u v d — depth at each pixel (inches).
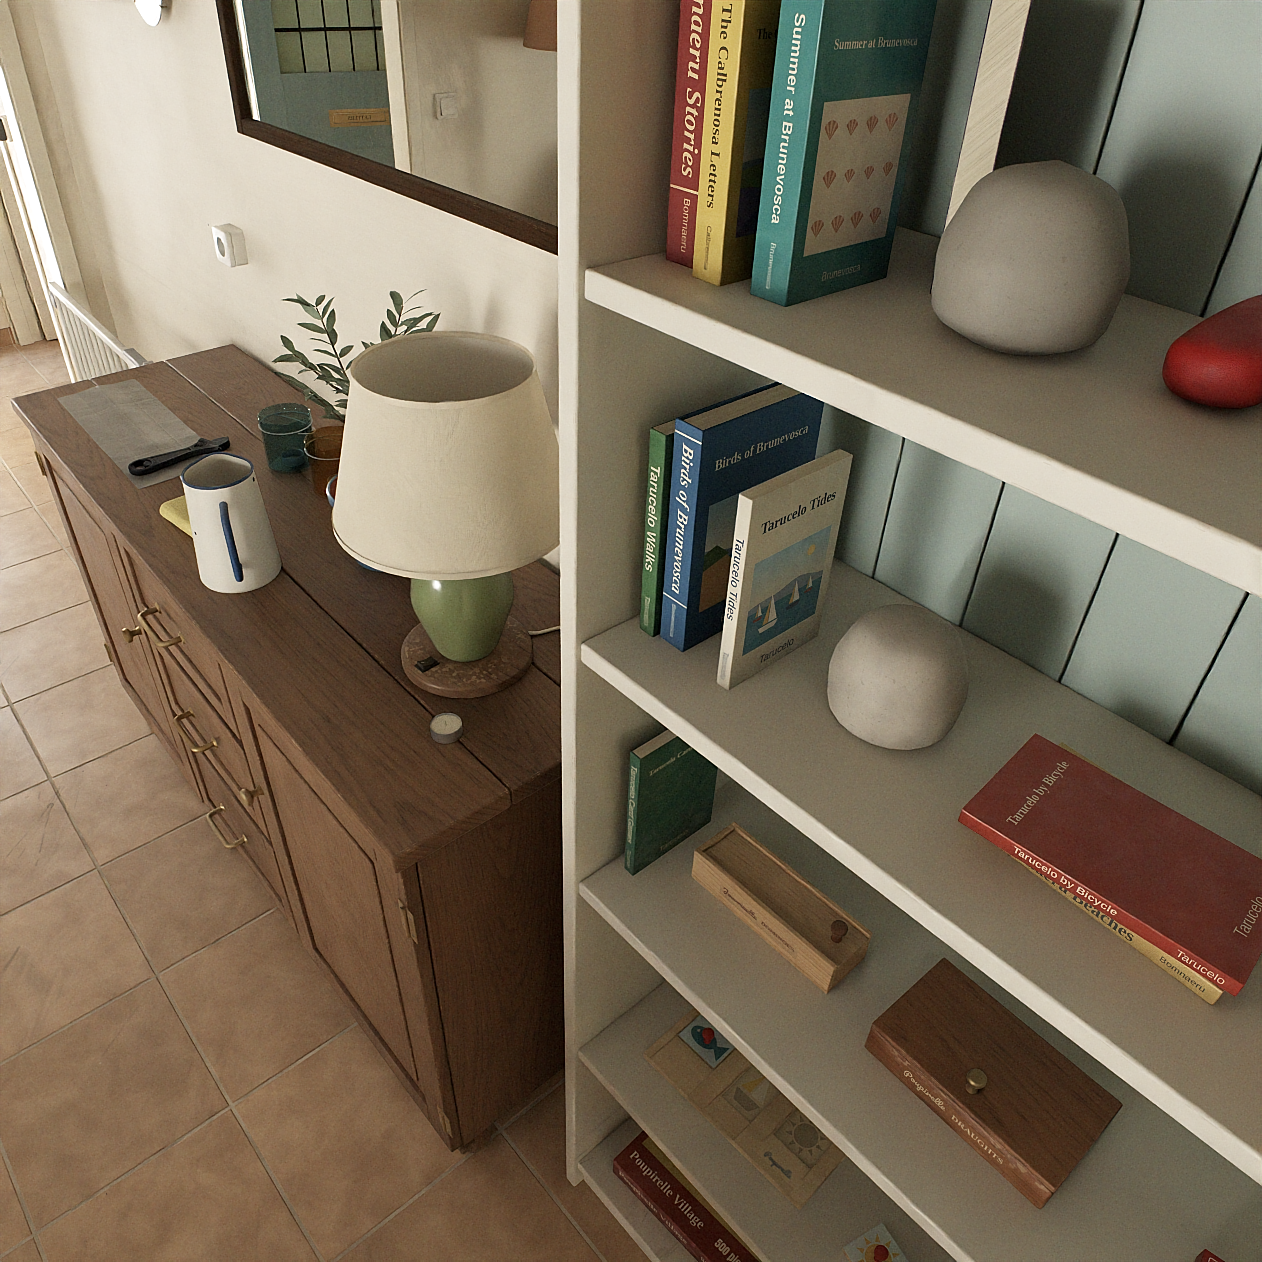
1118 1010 23.20
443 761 44.22
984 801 27.08
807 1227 43.96
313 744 44.72
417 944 44.96
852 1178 45.81
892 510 35.92
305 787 49.39
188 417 71.13
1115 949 24.61
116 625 78.87
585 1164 58.89
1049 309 20.64
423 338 43.46
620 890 41.77
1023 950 24.51
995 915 25.36
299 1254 57.08
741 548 28.89
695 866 41.92
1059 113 26.06
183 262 86.12
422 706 47.37
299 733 45.25
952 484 33.49
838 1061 35.88
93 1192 59.11
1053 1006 23.42
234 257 73.83
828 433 36.79
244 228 72.88
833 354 21.76
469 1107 56.56
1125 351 22.87
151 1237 57.28
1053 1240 30.99
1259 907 24.40
